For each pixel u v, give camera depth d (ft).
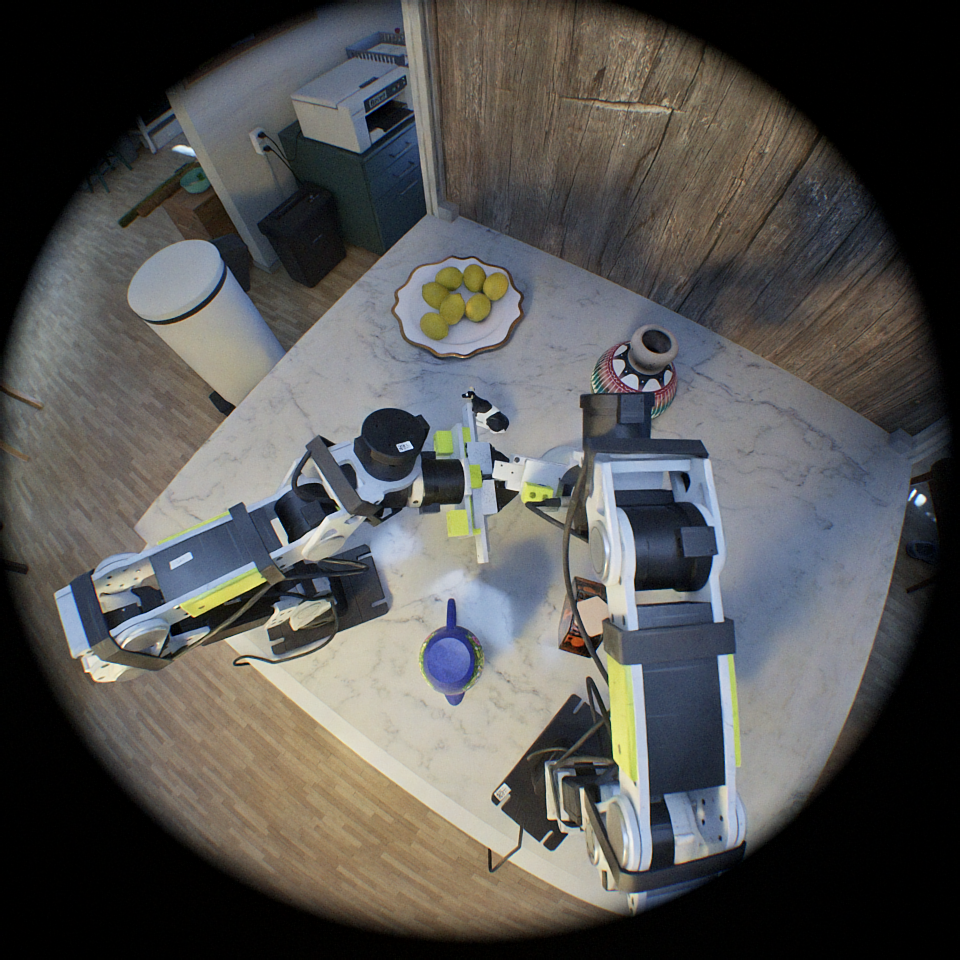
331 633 2.258
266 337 5.309
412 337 2.943
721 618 0.822
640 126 2.141
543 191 2.872
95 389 6.357
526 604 2.328
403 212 6.601
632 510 0.920
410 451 1.301
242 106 4.996
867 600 2.253
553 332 3.021
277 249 6.356
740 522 2.469
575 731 2.050
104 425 6.086
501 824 1.918
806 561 2.363
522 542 2.458
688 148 2.093
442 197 3.382
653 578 0.851
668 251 2.705
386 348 3.000
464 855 4.006
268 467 2.673
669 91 1.893
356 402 2.838
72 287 7.375
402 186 6.228
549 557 2.423
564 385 2.852
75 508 5.570
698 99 1.843
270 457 2.699
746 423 2.718
